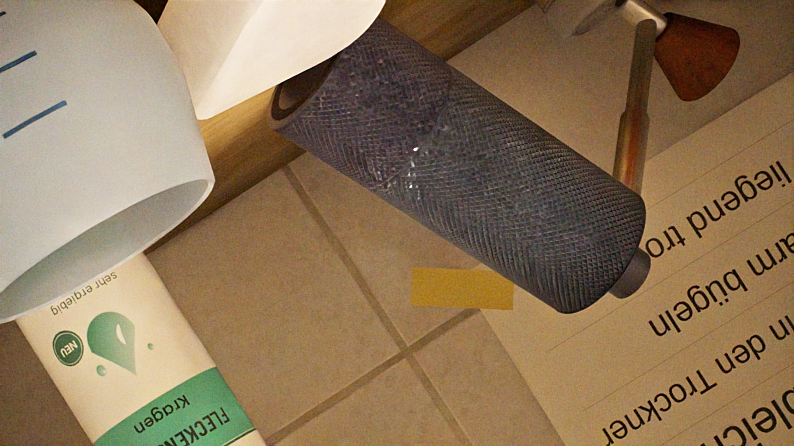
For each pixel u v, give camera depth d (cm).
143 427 39.7
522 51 72.3
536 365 70.8
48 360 40.6
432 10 60.6
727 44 62.4
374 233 71.9
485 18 68.3
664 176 71.4
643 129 58.2
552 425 70.8
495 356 71.1
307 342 71.5
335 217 72.0
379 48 48.5
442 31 65.4
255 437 40.9
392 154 49.1
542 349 70.9
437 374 71.2
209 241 72.1
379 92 48.3
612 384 70.6
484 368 71.1
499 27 72.5
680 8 72.2
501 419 70.9
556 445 70.7
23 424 71.7
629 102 59.3
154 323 40.4
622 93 72.0
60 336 40.1
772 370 70.4
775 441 70.1
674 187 71.3
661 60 62.9
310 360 71.5
